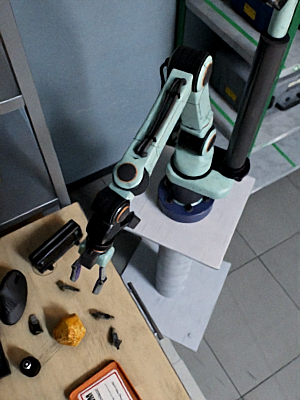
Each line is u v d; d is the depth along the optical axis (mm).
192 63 628
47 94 1544
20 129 1202
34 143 1173
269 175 2025
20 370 802
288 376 1640
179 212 1108
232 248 1953
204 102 767
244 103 822
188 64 630
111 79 1662
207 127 859
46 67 1446
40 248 923
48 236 1007
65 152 1863
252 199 2109
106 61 1573
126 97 1795
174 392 816
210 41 1805
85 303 915
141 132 605
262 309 1790
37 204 1058
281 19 654
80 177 2079
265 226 2021
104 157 2056
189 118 807
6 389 816
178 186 1059
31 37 1324
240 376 1638
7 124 1212
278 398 1595
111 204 579
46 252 918
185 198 1091
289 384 1623
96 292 725
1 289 864
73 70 1521
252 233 1999
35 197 1070
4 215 1039
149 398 809
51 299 919
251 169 2044
